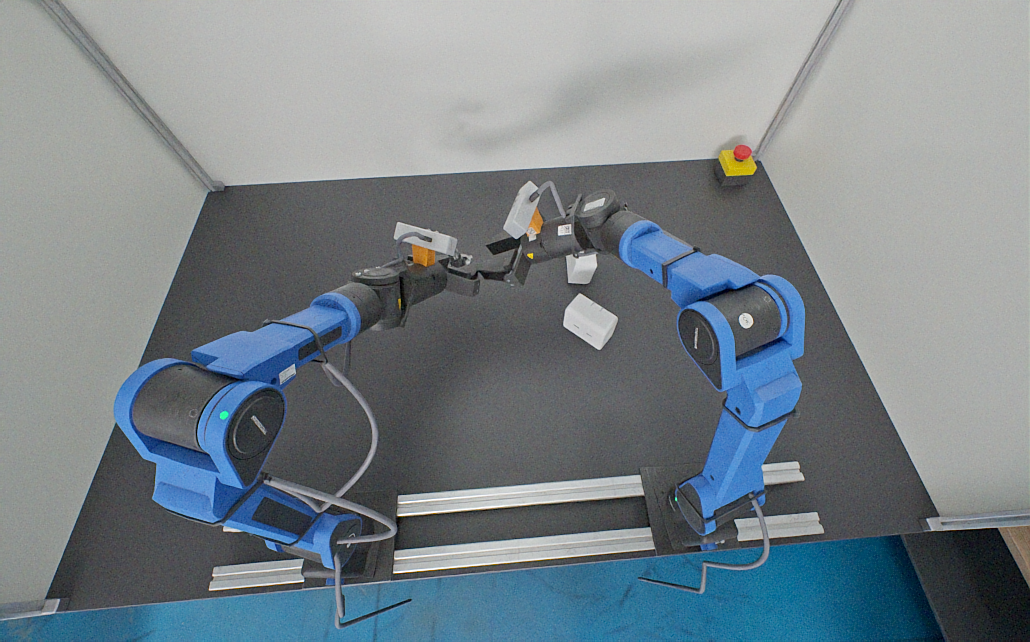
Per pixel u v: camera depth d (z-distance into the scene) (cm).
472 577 125.6
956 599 111.0
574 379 80.2
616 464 72.6
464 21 77.4
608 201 54.5
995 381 59.3
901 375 73.8
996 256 58.1
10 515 59.7
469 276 65.9
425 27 77.8
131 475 71.7
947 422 66.4
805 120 92.6
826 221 88.6
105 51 77.0
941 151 64.4
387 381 80.0
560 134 100.0
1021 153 54.5
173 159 93.9
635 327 85.6
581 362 81.9
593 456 73.3
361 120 92.8
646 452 73.6
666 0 77.1
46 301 66.3
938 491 68.7
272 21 75.0
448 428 75.6
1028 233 54.4
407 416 76.7
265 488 37.9
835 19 80.5
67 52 72.3
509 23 78.3
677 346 83.6
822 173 88.7
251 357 33.5
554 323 86.1
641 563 127.4
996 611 109.8
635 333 85.0
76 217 71.8
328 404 77.8
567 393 78.8
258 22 74.9
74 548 66.4
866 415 76.8
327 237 97.0
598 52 84.2
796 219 97.7
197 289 90.1
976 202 60.1
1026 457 56.3
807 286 90.5
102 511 69.0
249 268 92.8
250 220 99.5
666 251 45.3
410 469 72.2
